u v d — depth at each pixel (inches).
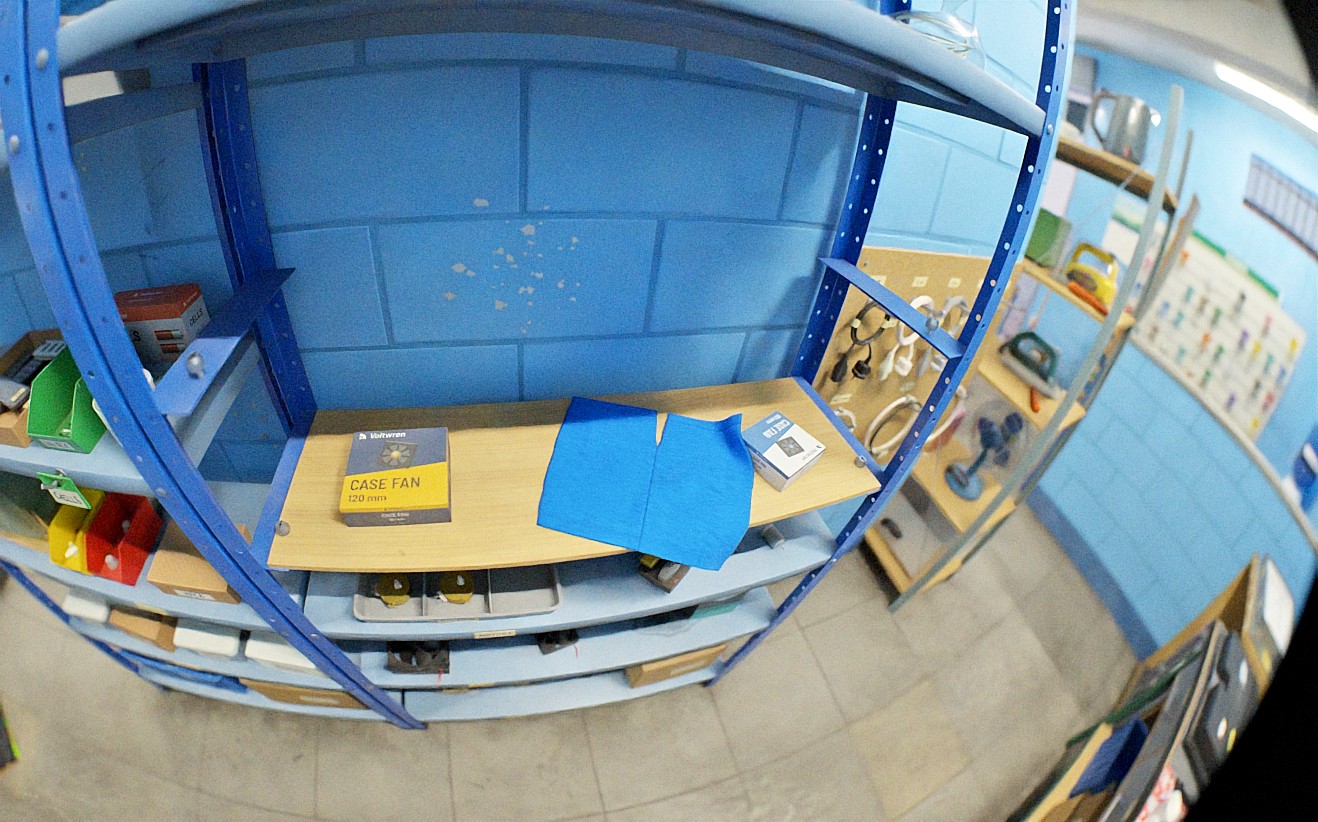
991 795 19.05
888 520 53.74
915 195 26.18
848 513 50.18
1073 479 50.45
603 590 24.44
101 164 15.58
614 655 30.21
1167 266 32.27
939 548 44.42
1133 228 59.44
